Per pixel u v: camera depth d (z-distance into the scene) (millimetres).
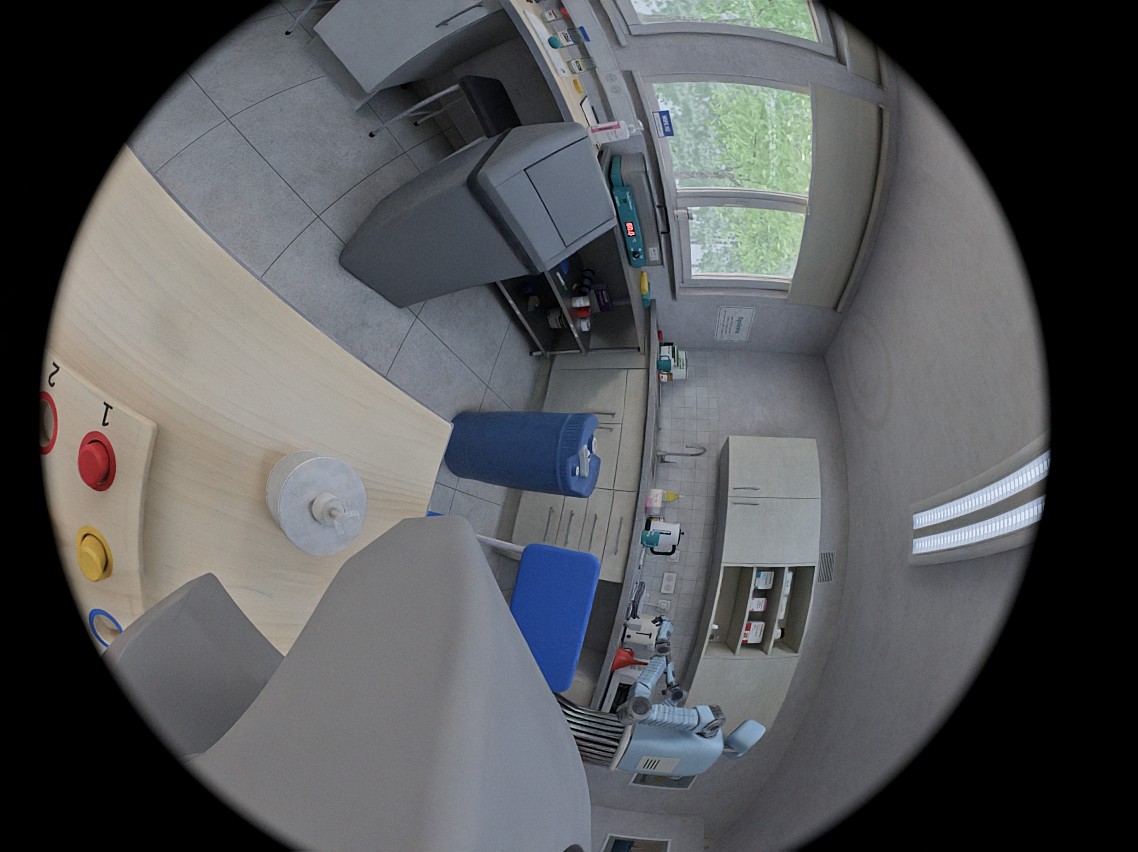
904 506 665
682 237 1443
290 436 155
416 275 799
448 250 686
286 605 130
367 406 219
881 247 676
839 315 1341
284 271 560
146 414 51
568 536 1487
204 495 90
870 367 1082
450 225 595
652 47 406
